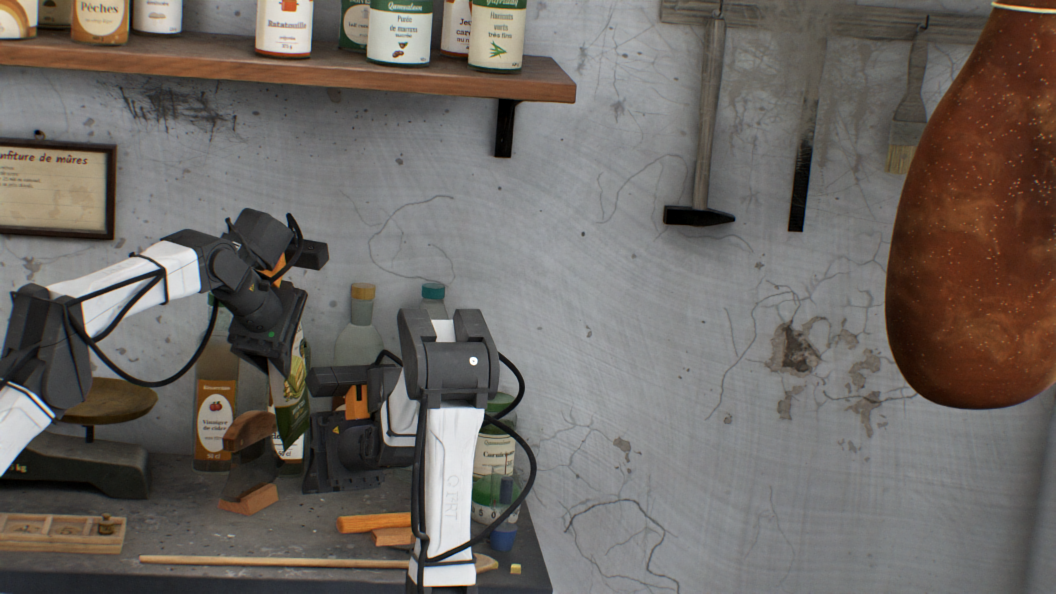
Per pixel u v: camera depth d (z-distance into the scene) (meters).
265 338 2.494
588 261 2.885
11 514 2.538
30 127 2.747
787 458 2.999
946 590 3.086
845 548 3.048
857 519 3.038
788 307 2.938
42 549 2.479
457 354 2.076
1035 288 1.879
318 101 2.783
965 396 1.937
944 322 1.896
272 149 2.791
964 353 1.905
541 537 2.988
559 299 2.895
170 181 2.787
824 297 2.941
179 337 2.845
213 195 2.799
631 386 2.941
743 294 2.925
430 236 2.850
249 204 2.808
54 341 2.187
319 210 2.821
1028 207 1.854
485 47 2.555
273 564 2.491
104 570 2.442
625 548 3.008
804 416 2.985
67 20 2.610
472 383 2.077
